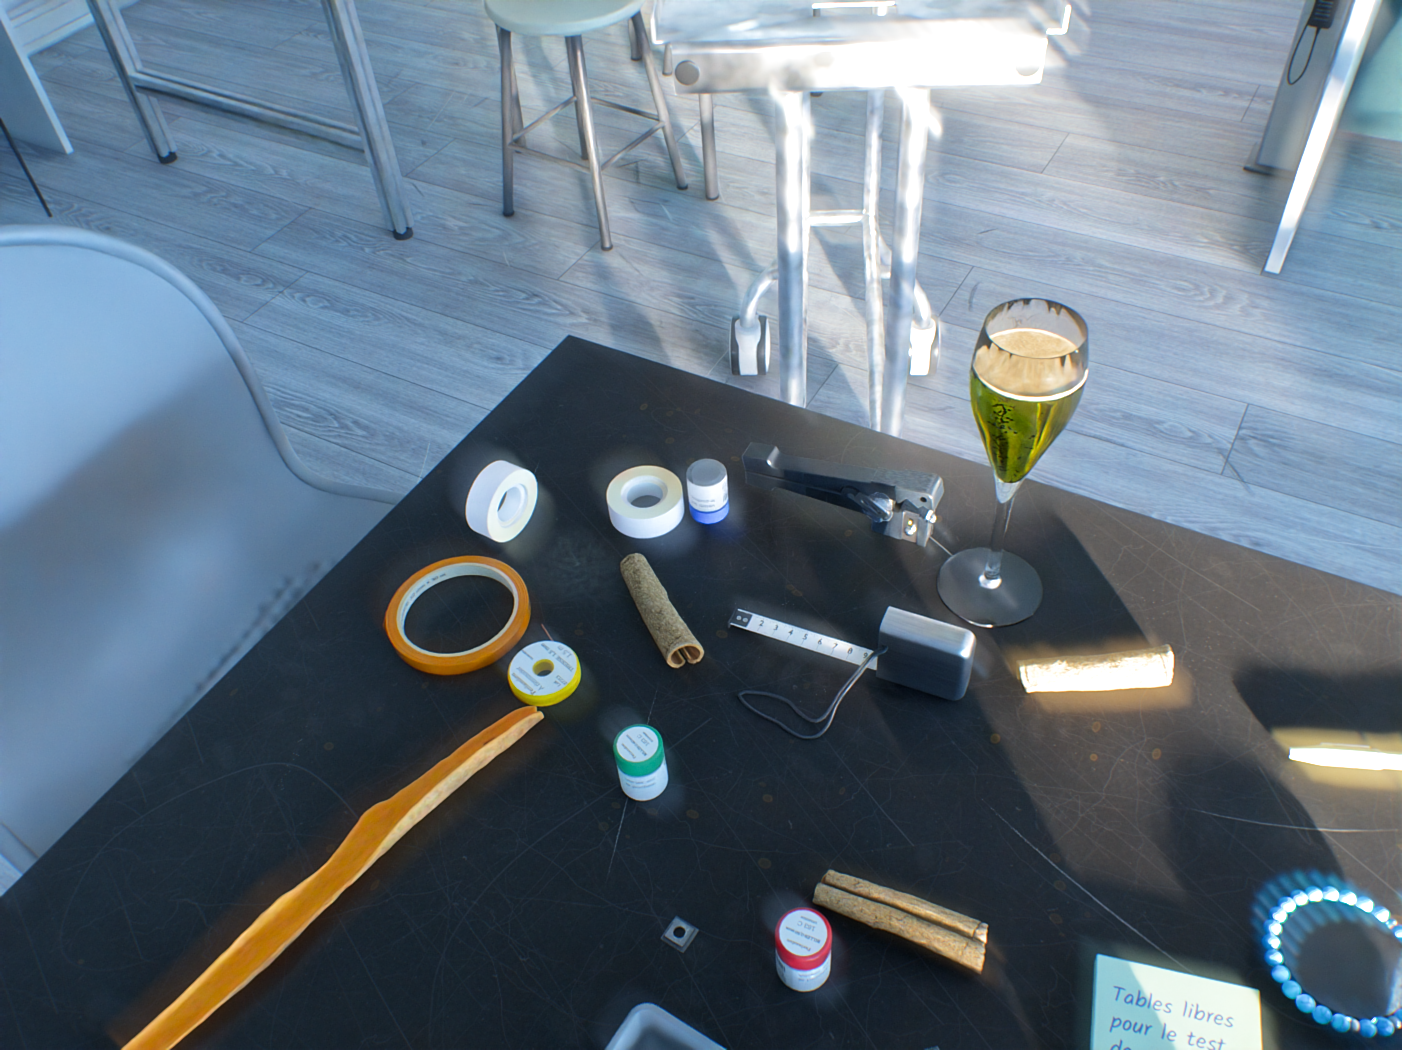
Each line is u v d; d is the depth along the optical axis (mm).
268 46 3195
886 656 700
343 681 746
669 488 822
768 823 658
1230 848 631
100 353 1052
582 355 963
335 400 2120
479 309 2287
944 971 595
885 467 850
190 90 2533
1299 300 2148
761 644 746
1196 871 623
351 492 1217
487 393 2107
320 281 2388
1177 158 2512
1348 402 1952
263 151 2785
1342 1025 551
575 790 681
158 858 667
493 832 665
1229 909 608
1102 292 2201
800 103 1050
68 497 1040
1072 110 2683
